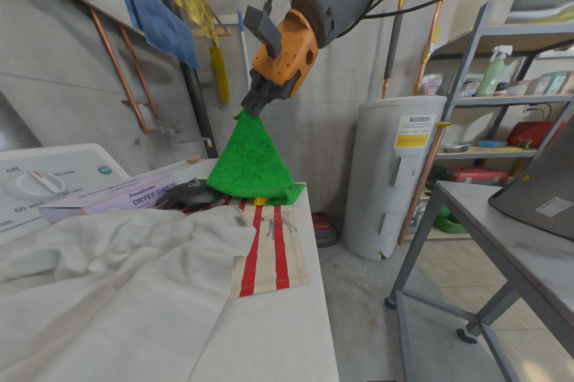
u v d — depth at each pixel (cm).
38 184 27.6
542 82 84.8
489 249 29.8
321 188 148.1
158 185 33.2
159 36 56.9
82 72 52.5
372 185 96.9
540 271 22.1
